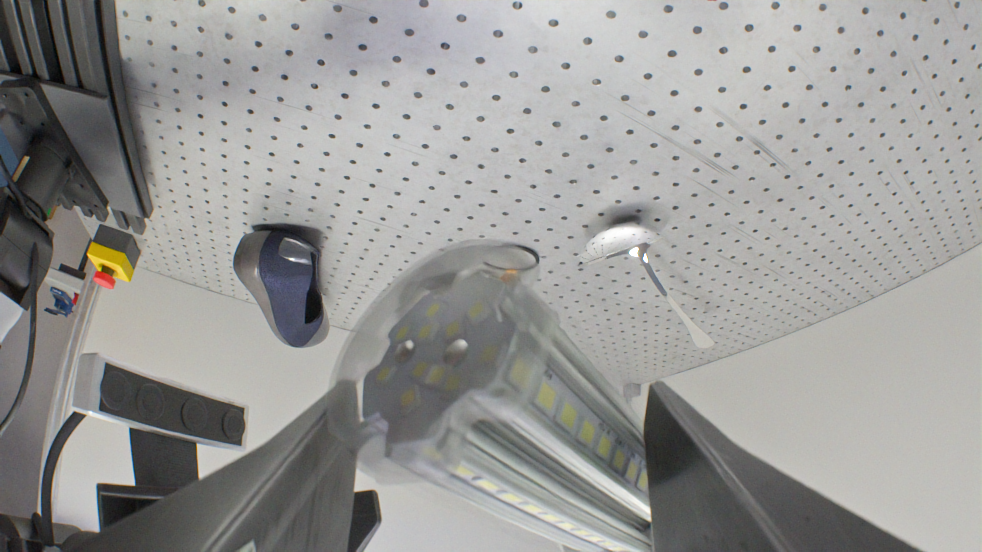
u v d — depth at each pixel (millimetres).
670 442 74
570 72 290
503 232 479
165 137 361
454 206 444
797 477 566
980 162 252
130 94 305
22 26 173
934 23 168
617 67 281
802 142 308
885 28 192
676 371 887
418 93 325
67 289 1060
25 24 169
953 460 326
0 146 816
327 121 348
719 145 331
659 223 437
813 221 398
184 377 636
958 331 377
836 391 555
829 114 275
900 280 478
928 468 360
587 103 314
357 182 420
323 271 598
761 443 656
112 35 236
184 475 152
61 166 286
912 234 382
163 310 656
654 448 82
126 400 136
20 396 222
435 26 265
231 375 679
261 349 720
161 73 289
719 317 630
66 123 267
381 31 269
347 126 353
